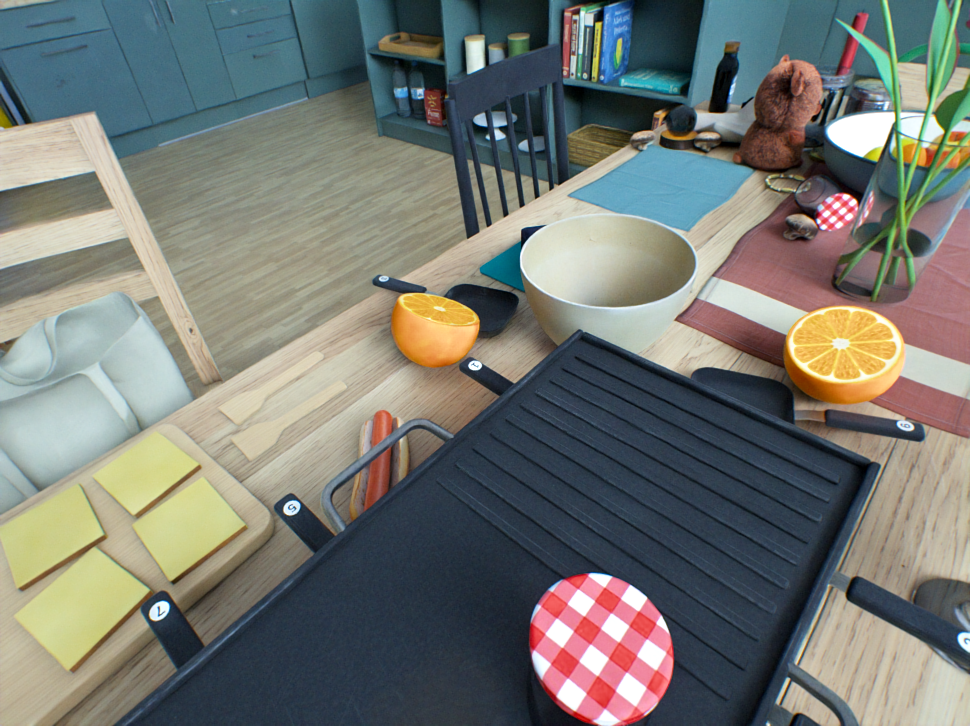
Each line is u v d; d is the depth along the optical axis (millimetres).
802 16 3351
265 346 1899
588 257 662
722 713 261
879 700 356
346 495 509
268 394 617
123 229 886
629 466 371
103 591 424
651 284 636
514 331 678
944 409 536
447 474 380
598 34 2212
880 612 337
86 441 762
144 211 2844
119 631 407
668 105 2287
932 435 515
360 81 4525
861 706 354
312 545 396
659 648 211
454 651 291
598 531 336
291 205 2775
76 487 504
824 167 976
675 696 268
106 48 3167
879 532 445
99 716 380
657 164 1034
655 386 431
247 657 295
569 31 2289
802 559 316
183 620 359
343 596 318
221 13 3530
